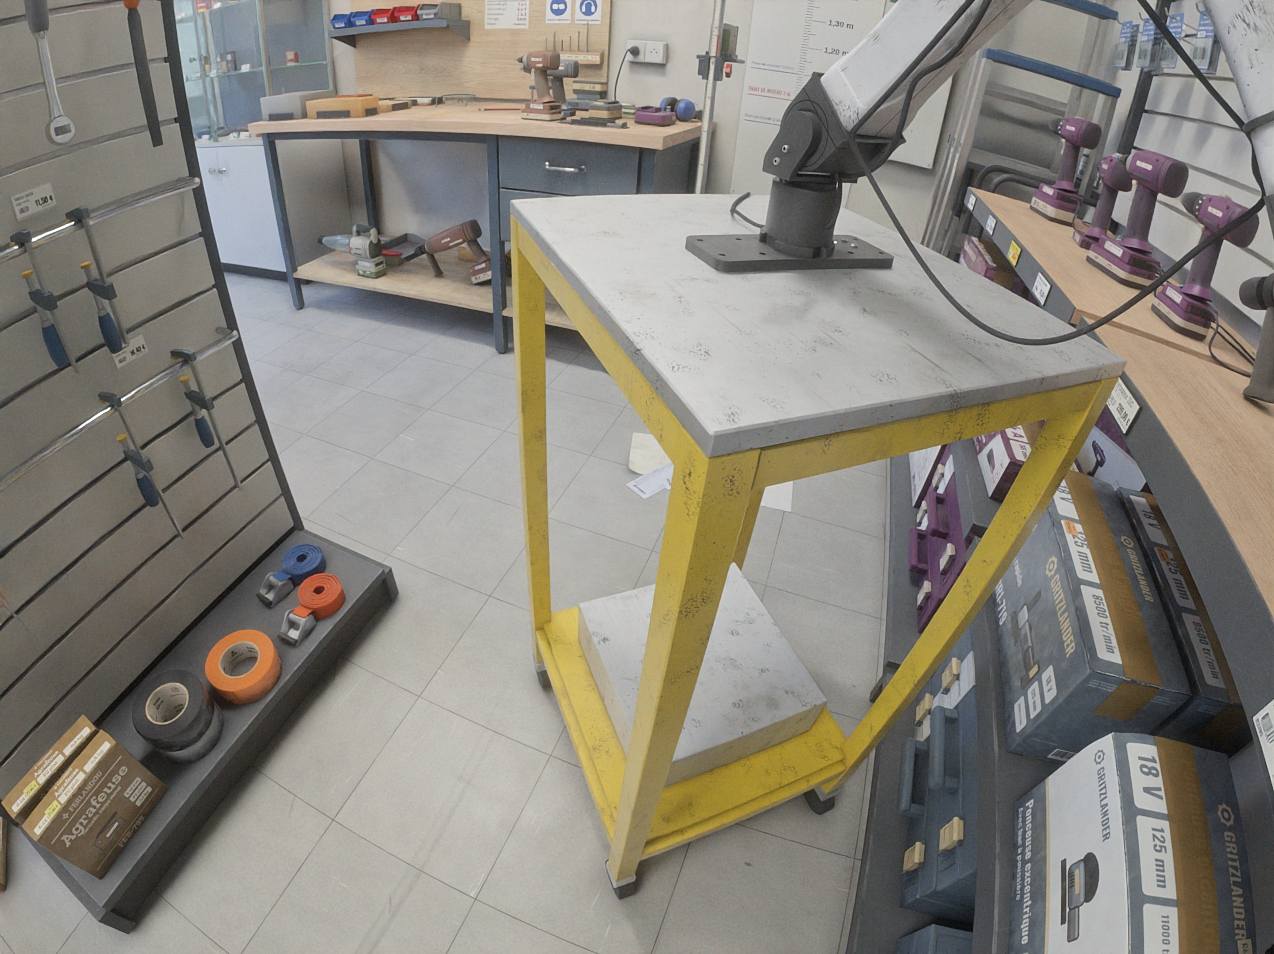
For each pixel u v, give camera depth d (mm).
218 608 1099
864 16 1676
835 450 328
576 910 835
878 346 376
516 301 676
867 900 746
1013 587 686
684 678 427
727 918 831
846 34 1735
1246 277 686
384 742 1046
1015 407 380
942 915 707
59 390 695
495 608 1332
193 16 2049
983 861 486
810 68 1850
